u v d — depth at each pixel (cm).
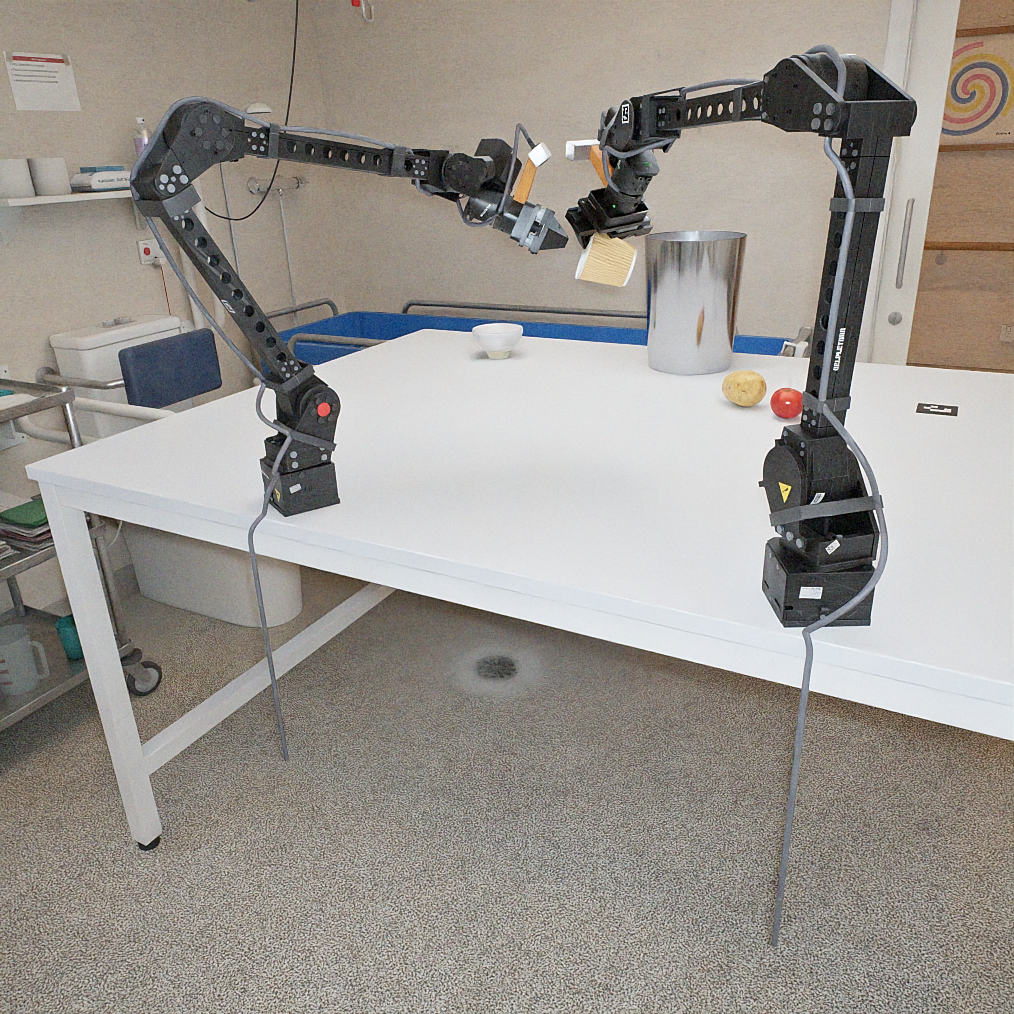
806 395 91.0
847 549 91.1
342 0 329.3
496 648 257.3
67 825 194.8
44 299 254.8
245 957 161.0
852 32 257.1
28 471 153.1
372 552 118.5
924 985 151.0
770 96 86.3
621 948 160.0
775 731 216.9
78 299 264.7
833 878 173.4
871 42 255.8
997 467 135.8
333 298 372.9
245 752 216.4
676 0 276.0
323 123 350.8
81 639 167.1
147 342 253.5
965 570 104.5
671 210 300.4
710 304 188.3
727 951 158.7
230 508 131.0
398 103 333.9
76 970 159.7
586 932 163.5
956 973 152.9
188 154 104.1
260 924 167.8
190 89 290.1
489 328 222.3
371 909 170.2
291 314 350.8
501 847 184.1
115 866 182.9
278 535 126.7
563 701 231.6
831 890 170.7
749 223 290.0
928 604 97.3
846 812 190.1
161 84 279.7
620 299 320.8
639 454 147.3
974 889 169.7
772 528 117.6
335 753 214.9
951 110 384.8
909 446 146.3
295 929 166.5
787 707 225.8
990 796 193.2
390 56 328.4
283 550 128.9
